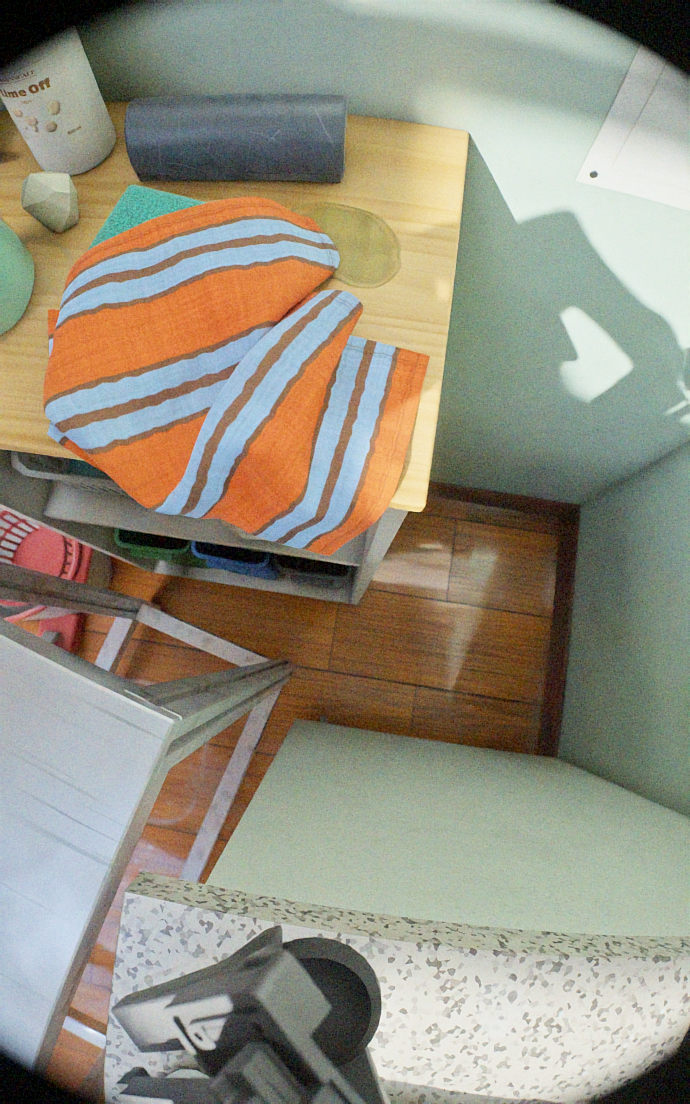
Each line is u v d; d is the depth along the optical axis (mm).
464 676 1175
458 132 366
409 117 365
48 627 1140
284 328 292
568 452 909
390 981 265
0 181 357
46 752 277
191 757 1139
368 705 1162
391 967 266
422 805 558
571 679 1073
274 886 314
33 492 688
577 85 310
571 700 1055
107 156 360
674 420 732
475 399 785
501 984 265
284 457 290
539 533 1233
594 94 314
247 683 551
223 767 1137
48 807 272
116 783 275
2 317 318
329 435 312
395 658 1180
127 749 278
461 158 361
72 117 310
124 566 1210
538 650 1186
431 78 330
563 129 349
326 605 1199
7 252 303
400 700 1165
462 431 900
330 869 355
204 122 308
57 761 276
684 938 291
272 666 924
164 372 301
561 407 763
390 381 326
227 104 305
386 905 311
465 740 1151
